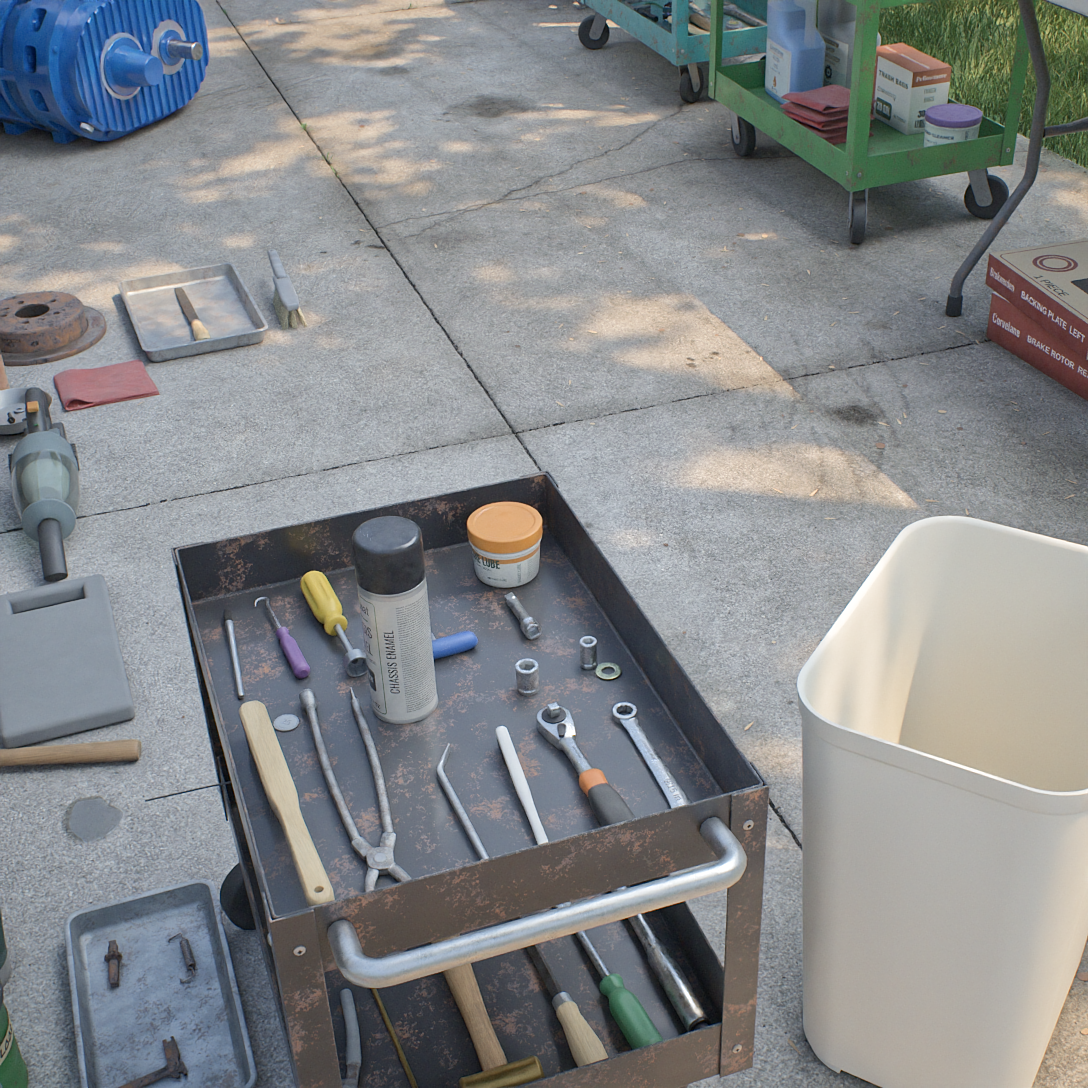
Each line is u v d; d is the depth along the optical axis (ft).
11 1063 5.350
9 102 13.753
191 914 6.125
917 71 11.940
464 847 4.423
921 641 5.596
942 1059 5.046
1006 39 15.453
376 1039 5.041
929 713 5.764
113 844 6.489
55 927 6.111
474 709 4.940
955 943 4.715
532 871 4.131
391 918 4.046
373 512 5.548
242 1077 5.464
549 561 5.634
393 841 4.422
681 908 5.224
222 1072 5.490
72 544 8.451
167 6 14.028
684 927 5.237
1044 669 5.456
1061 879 4.431
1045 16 16.200
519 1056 4.966
